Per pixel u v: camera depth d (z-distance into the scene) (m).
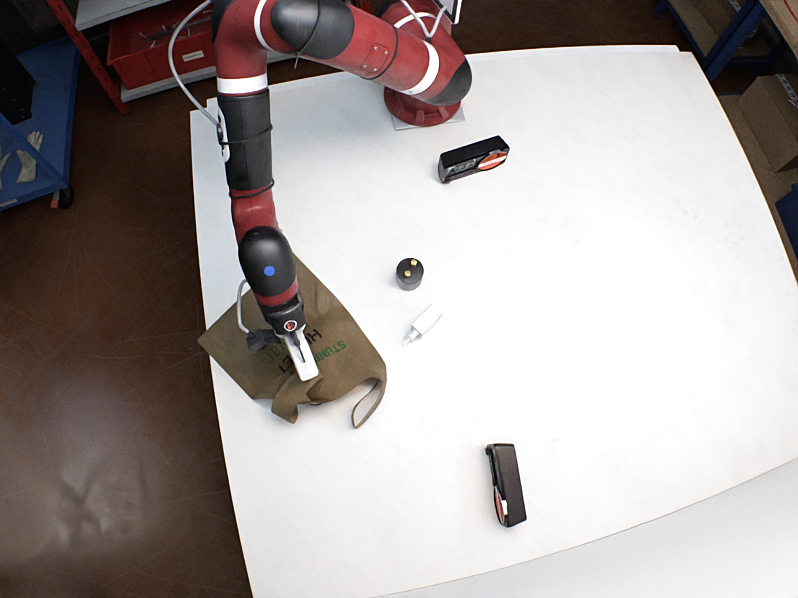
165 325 1.973
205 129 1.374
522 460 1.158
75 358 1.927
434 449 1.162
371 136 1.372
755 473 1.146
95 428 1.855
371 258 1.279
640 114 1.421
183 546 1.750
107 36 2.307
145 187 2.133
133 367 1.925
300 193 1.323
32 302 1.985
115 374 1.915
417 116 1.358
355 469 1.147
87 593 1.675
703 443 1.169
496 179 1.345
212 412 1.889
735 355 1.230
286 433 1.165
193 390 1.908
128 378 1.913
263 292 0.930
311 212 1.309
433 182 1.338
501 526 1.117
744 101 2.079
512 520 1.044
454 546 1.104
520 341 1.232
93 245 2.058
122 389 1.900
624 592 0.719
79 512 1.763
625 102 1.431
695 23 2.243
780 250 1.317
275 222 0.992
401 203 1.320
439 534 1.111
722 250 1.310
